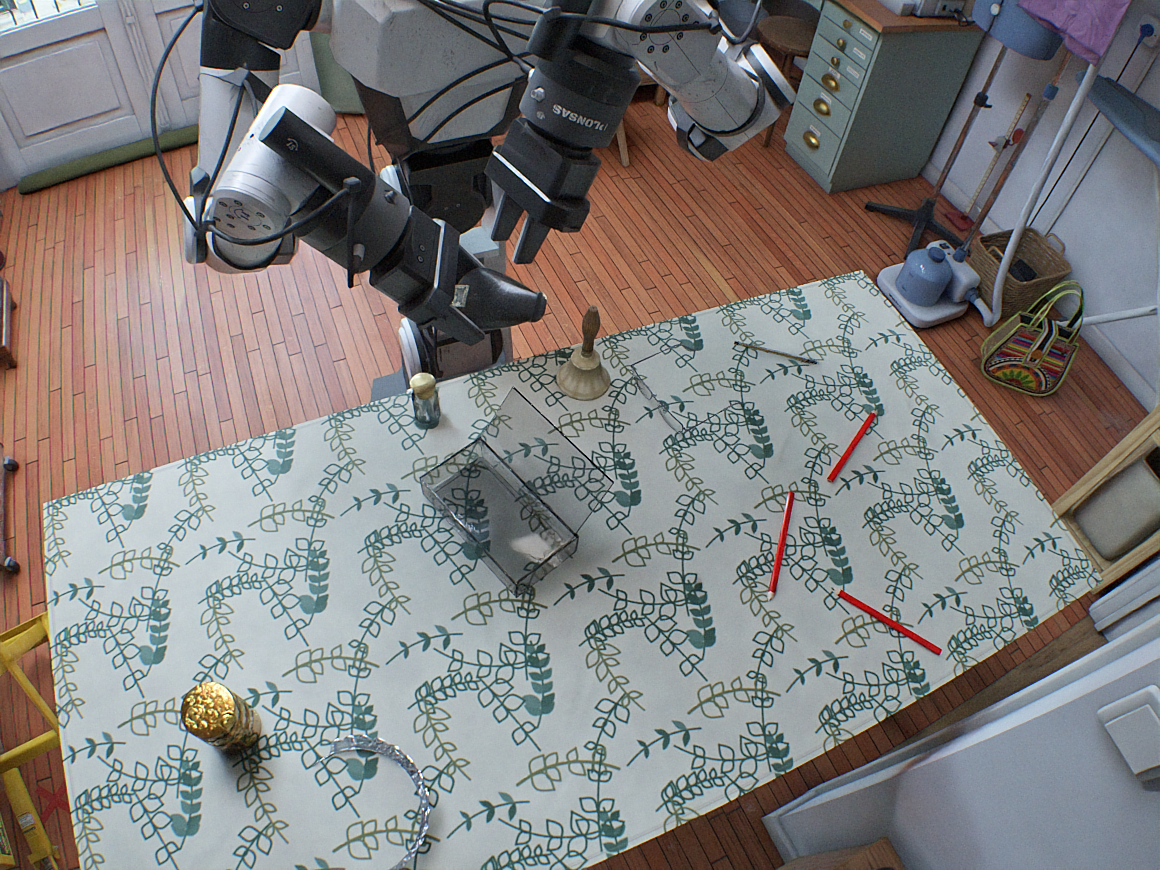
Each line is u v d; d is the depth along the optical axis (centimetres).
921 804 93.5
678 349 119.5
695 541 100.0
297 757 79.2
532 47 55.3
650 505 102.7
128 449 189.2
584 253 246.9
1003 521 105.7
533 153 63.7
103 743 76.7
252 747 79.1
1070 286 248.5
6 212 242.7
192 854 71.2
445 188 101.5
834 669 90.9
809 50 258.7
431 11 71.0
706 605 94.8
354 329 220.0
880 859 98.4
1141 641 65.2
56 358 204.7
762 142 297.1
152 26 233.9
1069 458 215.2
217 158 74.6
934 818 91.3
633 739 84.2
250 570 91.8
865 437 112.6
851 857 99.2
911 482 108.4
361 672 85.9
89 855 69.0
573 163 62.1
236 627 87.2
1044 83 227.7
